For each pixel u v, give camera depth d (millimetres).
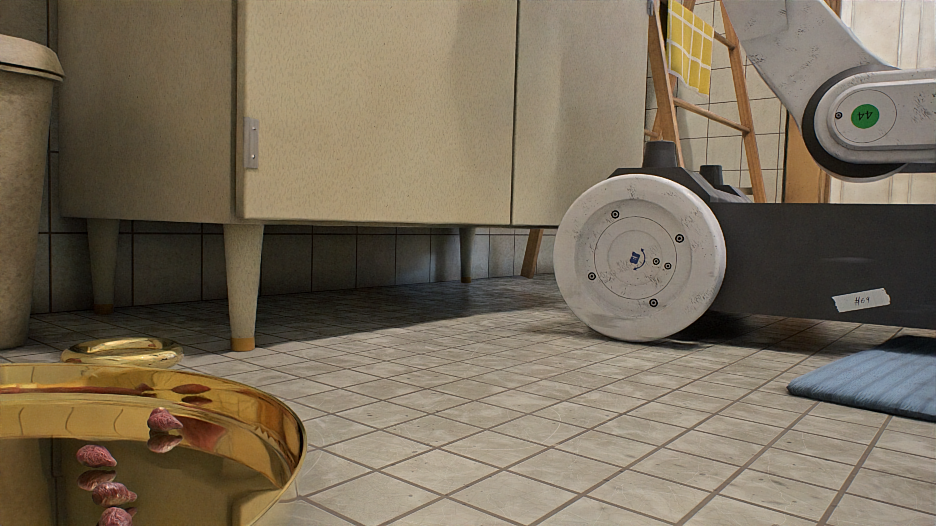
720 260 728
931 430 465
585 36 1060
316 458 378
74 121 840
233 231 653
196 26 643
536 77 959
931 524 314
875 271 702
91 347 530
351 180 701
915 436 450
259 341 726
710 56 1707
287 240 1169
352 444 403
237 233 653
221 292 1076
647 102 2253
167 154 687
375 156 726
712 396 542
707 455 401
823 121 838
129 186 745
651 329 764
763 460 395
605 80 1120
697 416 483
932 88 772
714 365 666
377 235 1335
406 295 1210
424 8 771
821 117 839
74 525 287
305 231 1197
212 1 623
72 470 348
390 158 743
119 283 951
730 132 2080
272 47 618
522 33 926
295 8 635
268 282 1143
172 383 467
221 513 302
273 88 621
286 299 1102
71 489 324
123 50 746
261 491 328
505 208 919
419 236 1431
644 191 762
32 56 622
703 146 2136
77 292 908
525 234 1746
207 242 1052
